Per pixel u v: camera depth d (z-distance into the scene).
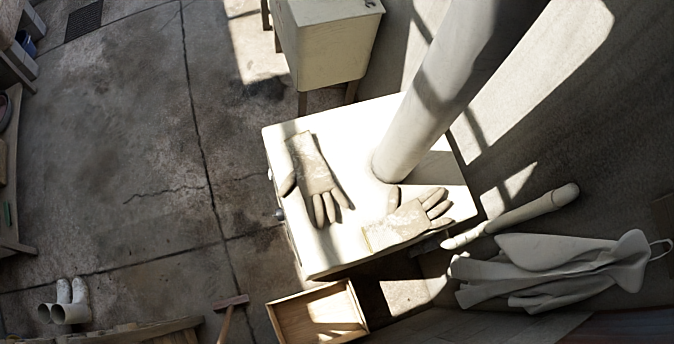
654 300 0.463
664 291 0.437
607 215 0.594
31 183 1.727
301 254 0.886
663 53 0.375
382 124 1.029
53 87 1.972
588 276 0.595
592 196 0.632
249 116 2.034
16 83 1.882
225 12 2.288
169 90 2.044
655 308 0.450
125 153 1.879
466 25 0.406
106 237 1.701
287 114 2.061
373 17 1.278
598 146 0.588
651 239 0.475
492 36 0.391
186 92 2.050
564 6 0.562
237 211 1.844
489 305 1.186
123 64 2.080
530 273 0.769
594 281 0.575
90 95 1.981
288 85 2.127
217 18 2.264
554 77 0.662
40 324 1.436
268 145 0.975
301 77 1.527
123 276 1.643
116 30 2.175
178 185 1.854
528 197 0.862
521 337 0.762
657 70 0.399
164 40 2.169
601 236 0.618
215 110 2.026
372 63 1.689
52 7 2.230
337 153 0.986
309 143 0.963
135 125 1.944
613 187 0.566
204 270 1.718
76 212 1.719
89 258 1.643
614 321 0.534
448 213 0.958
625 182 0.531
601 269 0.523
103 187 1.794
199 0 2.314
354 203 0.943
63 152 1.829
